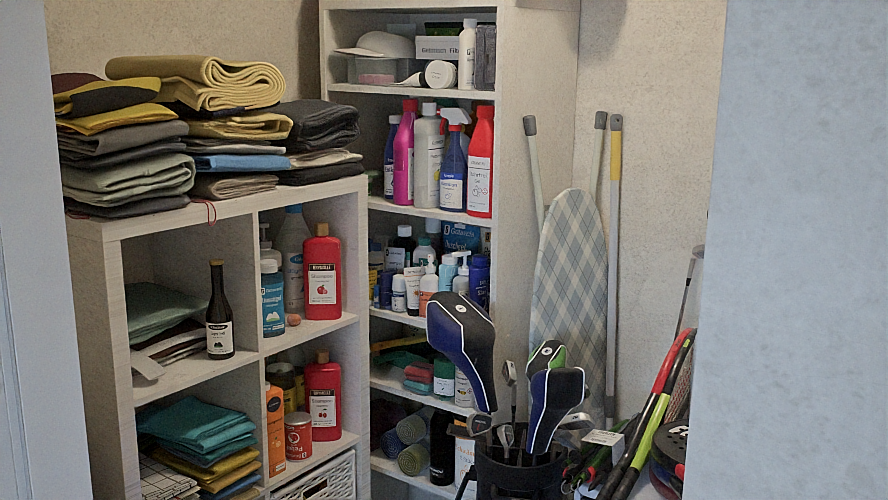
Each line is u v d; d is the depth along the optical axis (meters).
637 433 1.899
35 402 1.041
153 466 1.935
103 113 1.596
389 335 2.779
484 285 2.216
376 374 2.530
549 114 2.241
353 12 2.405
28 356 1.024
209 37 2.191
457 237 2.599
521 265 2.240
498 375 2.228
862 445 0.350
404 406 2.825
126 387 1.669
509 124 2.081
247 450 2.001
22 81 0.968
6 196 0.973
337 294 2.181
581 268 2.275
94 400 1.706
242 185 1.850
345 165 2.105
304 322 2.174
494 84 2.046
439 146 2.244
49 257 1.027
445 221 2.634
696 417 0.402
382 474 2.866
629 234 2.346
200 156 1.778
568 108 2.326
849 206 0.338
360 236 2.191
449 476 2.414
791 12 0.341
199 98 1.717
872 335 0.340
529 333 2.337
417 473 2.453
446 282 2.256
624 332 2.414
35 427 1.046
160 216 1.674
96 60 1.942
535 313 2.186
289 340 2.044
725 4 2.079
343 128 2.109
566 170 2.372
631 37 2.235
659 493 1.836
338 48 2.377
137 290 1.984
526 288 2.283
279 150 1.912
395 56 2.293
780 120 0.351
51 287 1.035
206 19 2.174
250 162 1.835
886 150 0.325
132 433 1.698
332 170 2.059
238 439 1.968
